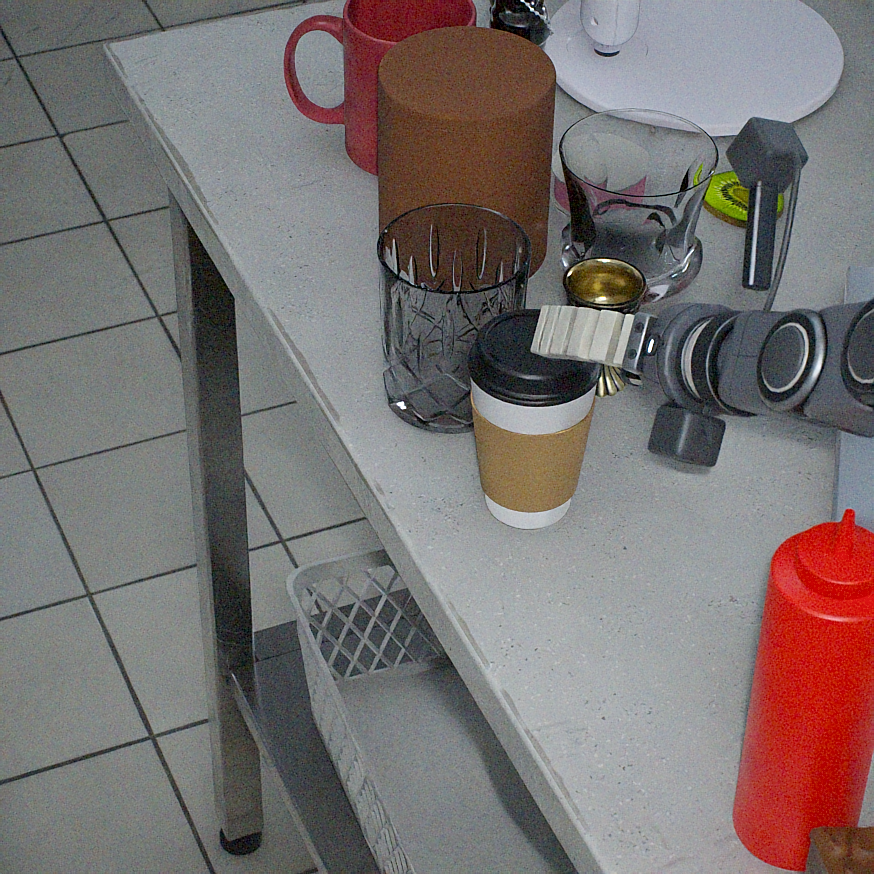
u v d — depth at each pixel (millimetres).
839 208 1386
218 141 1433
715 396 968
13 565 2289
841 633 899
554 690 1078
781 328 914
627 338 1008
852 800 974
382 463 1201
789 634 912
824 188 1403
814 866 937
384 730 1799
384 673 1835
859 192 1400
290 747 1791
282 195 1389
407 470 1197
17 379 2515
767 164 972
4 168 2832
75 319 2599
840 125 1458
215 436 1695
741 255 1348
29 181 2811
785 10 1544
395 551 1174
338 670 1855
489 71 1268
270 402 2491
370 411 1233
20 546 2311
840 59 1496
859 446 1192
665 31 1520
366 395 1243
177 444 2435
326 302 1307
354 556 1756
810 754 946
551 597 1126
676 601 1125
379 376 1256
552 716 1065
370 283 1321
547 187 1301
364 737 1793
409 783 1758
